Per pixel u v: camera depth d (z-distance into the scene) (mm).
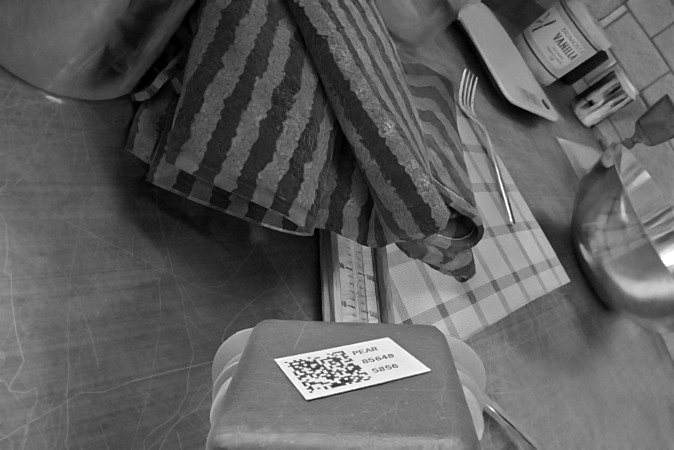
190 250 264
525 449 366
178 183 261
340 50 264
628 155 651
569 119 932
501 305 436
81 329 209
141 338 224
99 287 223
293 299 293
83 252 225
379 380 73
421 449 60
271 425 63
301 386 72
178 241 261
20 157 225
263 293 281
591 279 584
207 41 248
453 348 158
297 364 77
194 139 246
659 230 684
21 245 208
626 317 574
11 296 196
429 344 84
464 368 154
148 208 259
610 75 928
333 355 80
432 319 364
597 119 956
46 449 178
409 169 260
